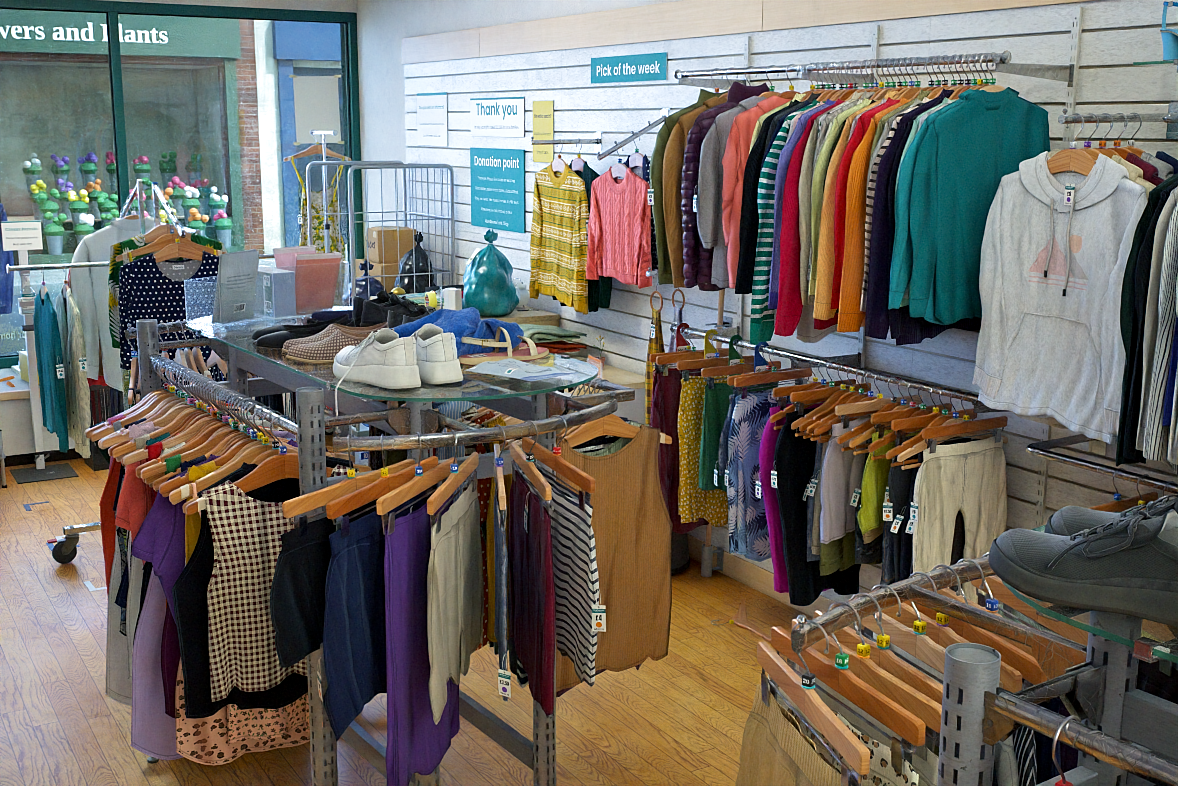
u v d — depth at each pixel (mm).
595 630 2664
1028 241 3461
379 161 7818
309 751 3942
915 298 3648
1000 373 3580
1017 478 4099
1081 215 3307
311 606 2545
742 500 4622
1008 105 3689
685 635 4847
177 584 2870
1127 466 3747
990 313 3583
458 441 2618
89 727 4094
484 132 7007
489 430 2645
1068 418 3400
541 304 6661
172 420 3364
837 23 4577
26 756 3905
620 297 6004
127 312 5095
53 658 4619
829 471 4112
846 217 3756
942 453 3818
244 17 8103
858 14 4483
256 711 3071
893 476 3906
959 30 4122
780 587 4494
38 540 5920
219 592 2867
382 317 3488
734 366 4745
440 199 7585
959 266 3700
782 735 1697
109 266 5200
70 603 5147
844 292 3822
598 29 5917
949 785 1386
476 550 2811
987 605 1889
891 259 3707
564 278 6000
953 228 3664
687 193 4500
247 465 2906
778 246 4077
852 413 4115
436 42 7395
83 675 4478
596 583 2660
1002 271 3537
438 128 7500
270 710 3089
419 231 7449
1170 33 3264
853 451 4137
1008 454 4121
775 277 4093
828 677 1718
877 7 4403
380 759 3237
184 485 2897
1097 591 1408
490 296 6342
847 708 1688
